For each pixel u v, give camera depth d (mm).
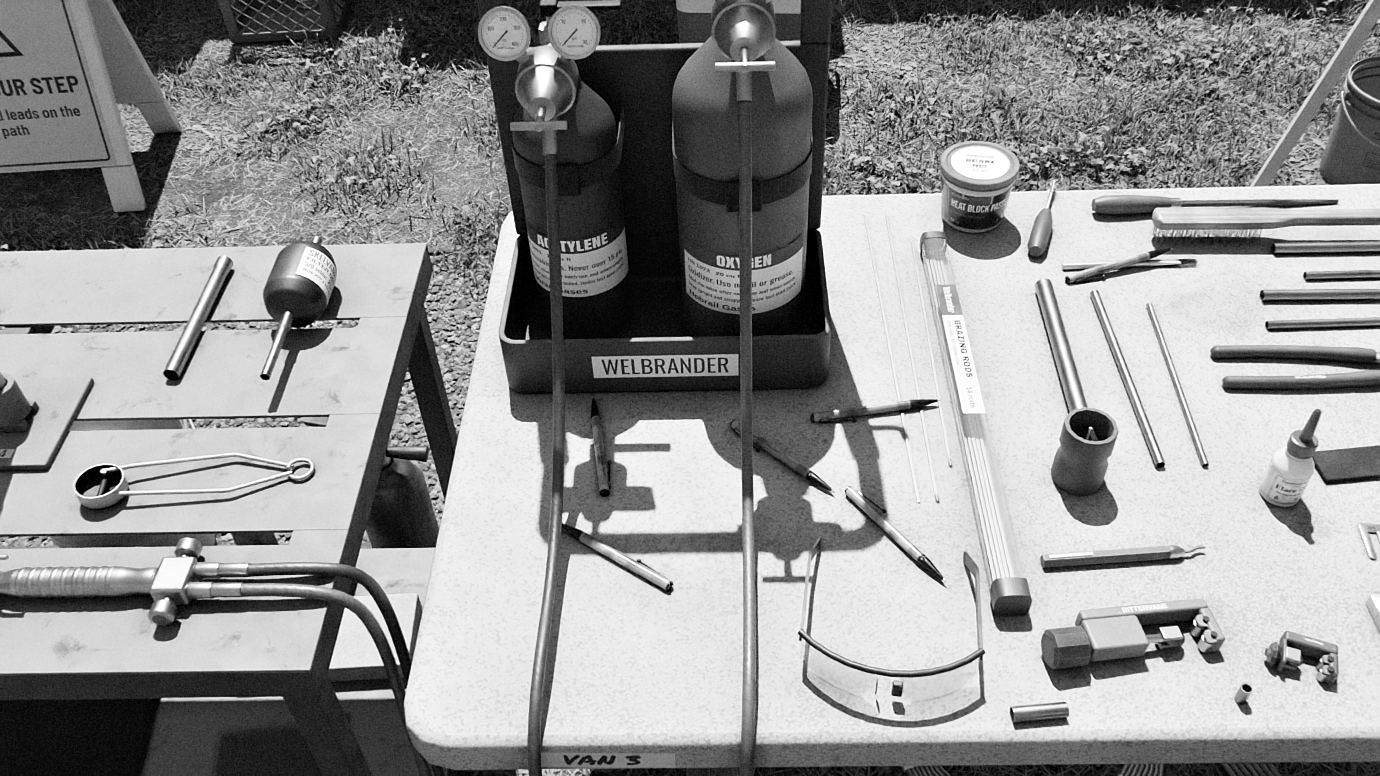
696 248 1190
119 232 2746
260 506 1082
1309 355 1255
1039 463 1170
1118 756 977
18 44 2590
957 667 962
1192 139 2885
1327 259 1380
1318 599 1047
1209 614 1016
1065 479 1133
